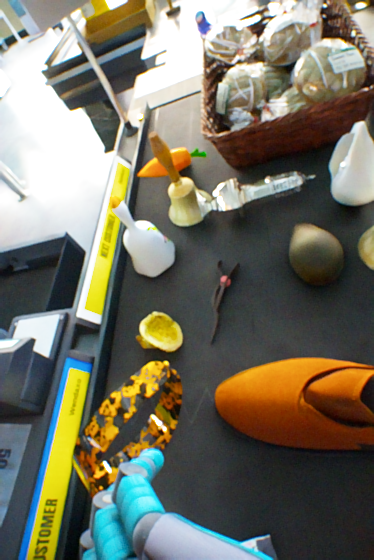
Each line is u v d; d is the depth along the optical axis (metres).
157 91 0.906
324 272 0.382
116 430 0.311
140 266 0.534
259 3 0.968
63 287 0.793
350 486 0.314
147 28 1.201
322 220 0.486
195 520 0.345
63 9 0.602
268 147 0.560
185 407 0.412
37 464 0.421
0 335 0.591
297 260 0.399
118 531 0.140
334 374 0.289
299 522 0.314
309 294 0.432
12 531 0.408
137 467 0.158
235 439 0.372
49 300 0.741
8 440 0.480
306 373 0.304
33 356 0.482
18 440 0.474
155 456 0.181
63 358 0.498
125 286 0.559
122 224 0.611
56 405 0.425
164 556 0.110
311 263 0.384
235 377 0.369
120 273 0.569
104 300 0.536
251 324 0.439
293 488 0.329
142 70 1.298
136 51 1.238
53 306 0.750
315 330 0.404
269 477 0.342
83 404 0.446
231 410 0.347
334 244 0.389
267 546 0.308
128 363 0.476
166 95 0.874
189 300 0.496
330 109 0.493
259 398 0.323
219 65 0.786
